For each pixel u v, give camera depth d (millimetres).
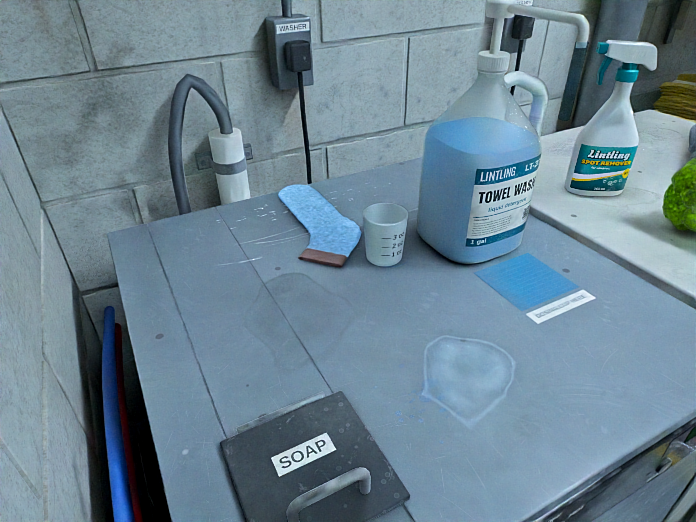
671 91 1358
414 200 924
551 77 1278
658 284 721
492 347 604
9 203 620
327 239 801
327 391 552
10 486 350
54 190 854
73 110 806
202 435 507
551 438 497
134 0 769
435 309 665
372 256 744
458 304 673
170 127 847
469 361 586
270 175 1037
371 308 669
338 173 1117
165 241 820
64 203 873
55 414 525
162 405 540
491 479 462
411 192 951
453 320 646
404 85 1085
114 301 1015
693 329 624
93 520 543
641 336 615
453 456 483
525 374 568
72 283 926
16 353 460
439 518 433
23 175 773
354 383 561
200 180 970
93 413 743
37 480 409
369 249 741
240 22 858
